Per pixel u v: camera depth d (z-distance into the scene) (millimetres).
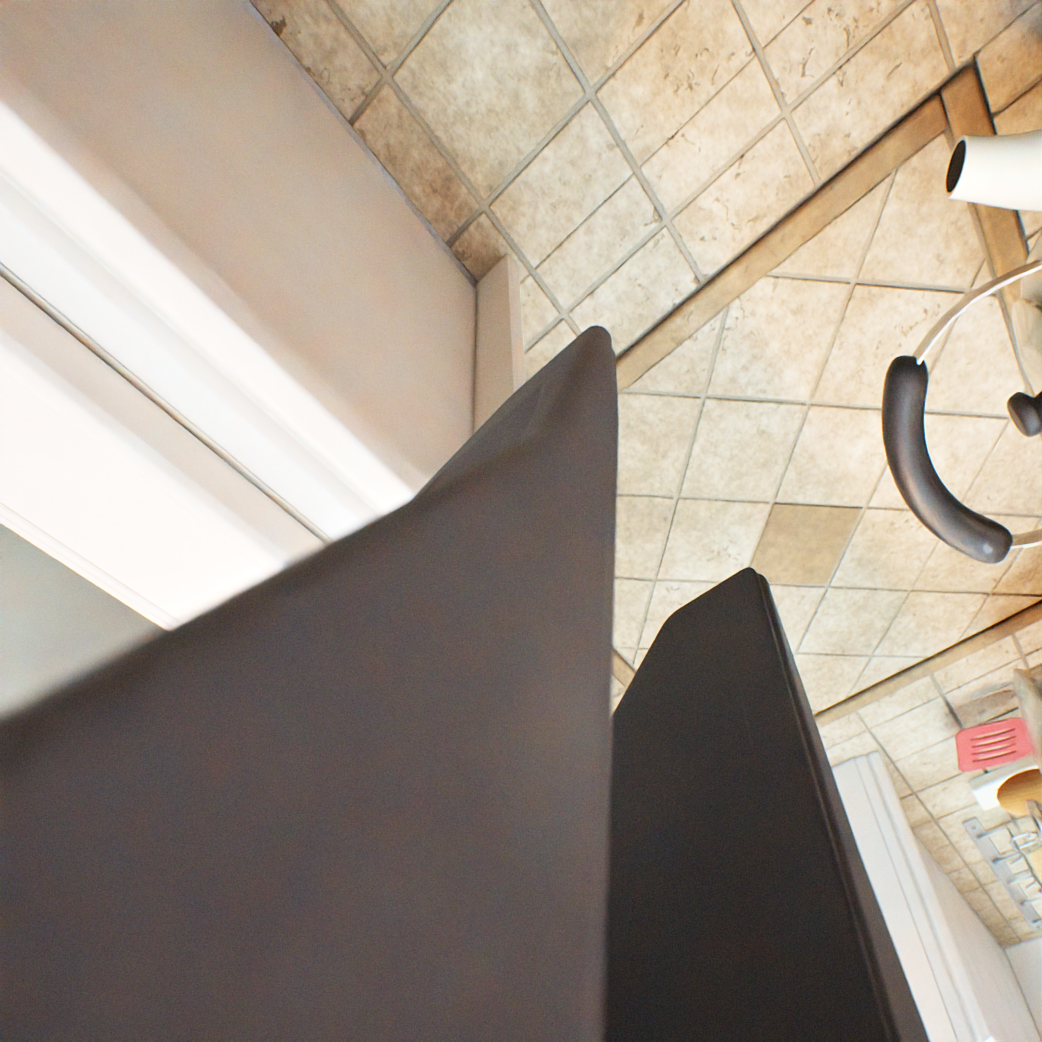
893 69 461
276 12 437
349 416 255
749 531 710
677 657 74
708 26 445
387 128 480
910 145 483
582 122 479
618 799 68
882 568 746
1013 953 1429
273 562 246
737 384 607
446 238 527
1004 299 558
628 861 63
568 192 507
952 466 663
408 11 438
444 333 452
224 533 236
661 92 468
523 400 58
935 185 506
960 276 549
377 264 415
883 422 394
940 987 779
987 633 808
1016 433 642
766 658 65
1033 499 691
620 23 444
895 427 385
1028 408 365
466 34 446
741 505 689
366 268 401
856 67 460
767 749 59
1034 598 779
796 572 748
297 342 311
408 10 437
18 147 189
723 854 56
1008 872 1198
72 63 268
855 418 629
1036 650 838
